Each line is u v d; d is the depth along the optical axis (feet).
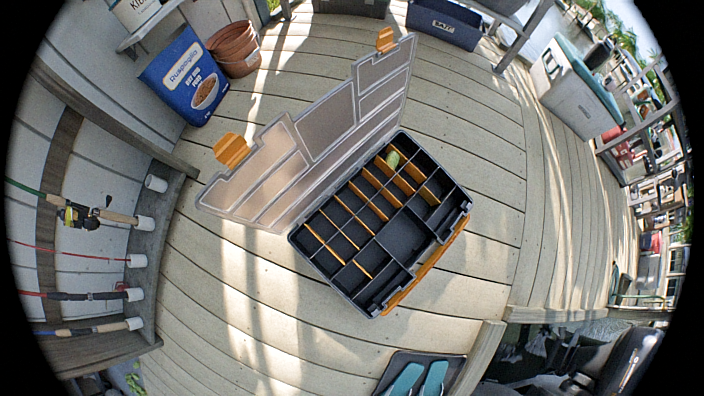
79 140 0.594
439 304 1.647
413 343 1.561
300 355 1.540
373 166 1.901
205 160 2.002
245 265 1.745
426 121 2.075
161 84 1.212
